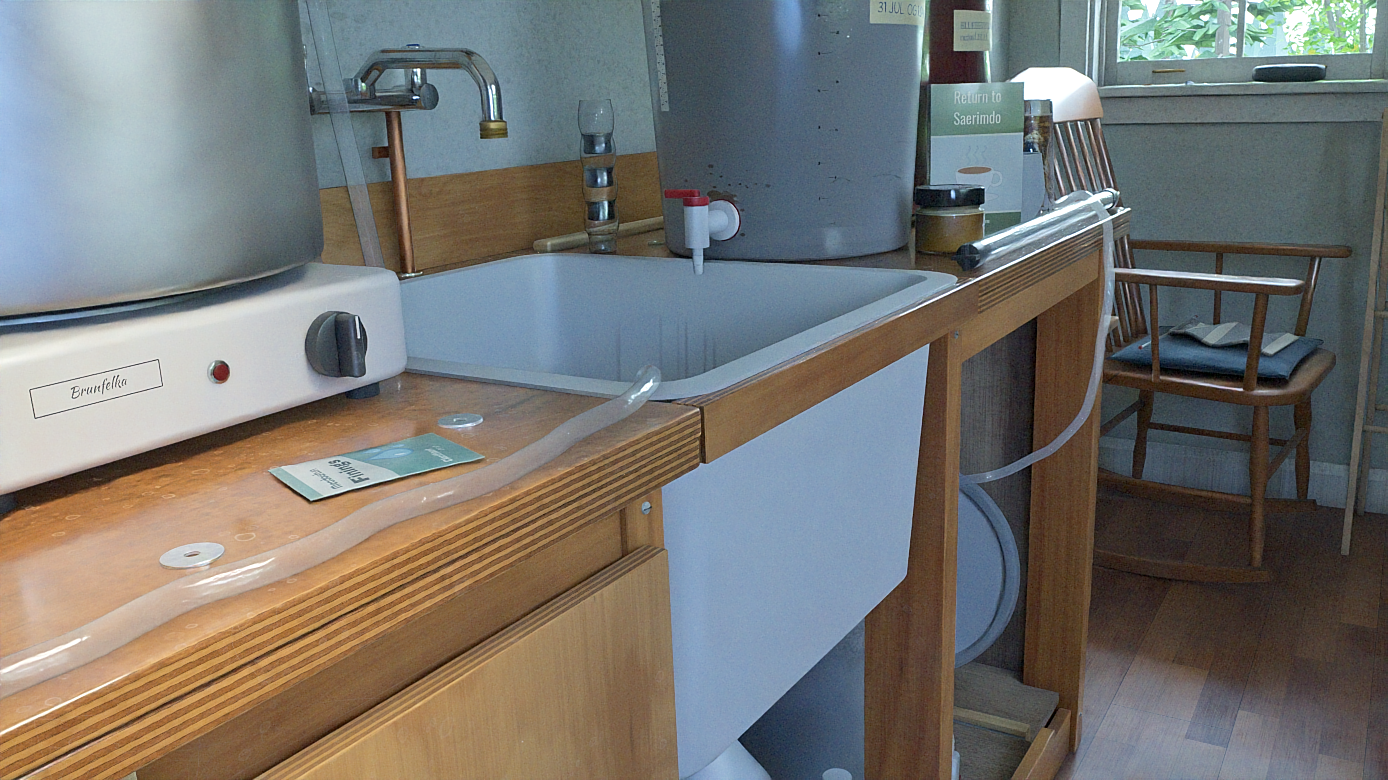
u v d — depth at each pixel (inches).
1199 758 69.60
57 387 20.44
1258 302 84.33
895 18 45.82
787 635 34.77
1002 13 113.28
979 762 61.85
